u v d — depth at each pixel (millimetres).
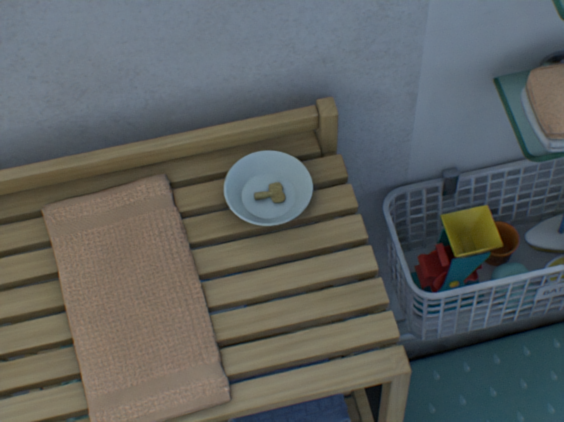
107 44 1428
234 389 1423
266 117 1544
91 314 1461
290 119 1542
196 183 1579
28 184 1521
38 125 1519
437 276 1845
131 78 1487
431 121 1714
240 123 1540
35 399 1421
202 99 1553
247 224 1532
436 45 1576
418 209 1903
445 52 1592
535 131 1591
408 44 1560
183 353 1435
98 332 1448
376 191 1831
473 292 1918
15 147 1544
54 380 1437
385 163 1774
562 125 1554
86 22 1390
